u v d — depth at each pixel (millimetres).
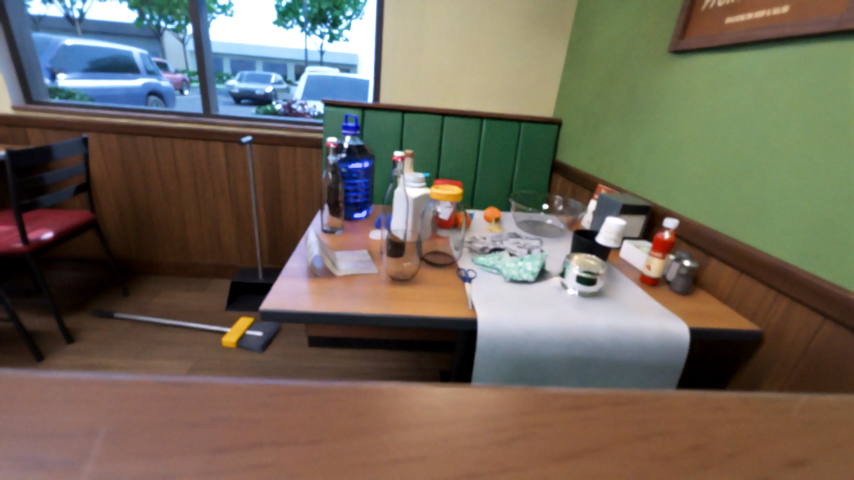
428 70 1767
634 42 1257
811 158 706
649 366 741
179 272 2130
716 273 891
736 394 106
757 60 823
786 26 744
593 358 729
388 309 712
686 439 90
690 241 964
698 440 90
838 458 88
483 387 101
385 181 1772
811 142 707
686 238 977
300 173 1934
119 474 71
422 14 1674
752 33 816
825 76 690
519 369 724
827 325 661
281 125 1838
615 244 850
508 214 1327
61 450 75
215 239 2061
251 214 2012
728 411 99
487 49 1742
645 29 1205
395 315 700
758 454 87
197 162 1890
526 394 99
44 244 1461
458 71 1774
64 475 70
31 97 1804
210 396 90
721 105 908
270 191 1966
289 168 1921
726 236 865
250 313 1873
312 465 76
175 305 1884
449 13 1676
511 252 972
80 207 1957
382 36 1763
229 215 2009
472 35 1716
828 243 671
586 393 101
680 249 1004
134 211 1981
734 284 843
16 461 72
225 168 1908
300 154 1895
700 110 970
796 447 90
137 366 1481
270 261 2129
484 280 854
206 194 1958
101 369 1451
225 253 2098
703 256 930
